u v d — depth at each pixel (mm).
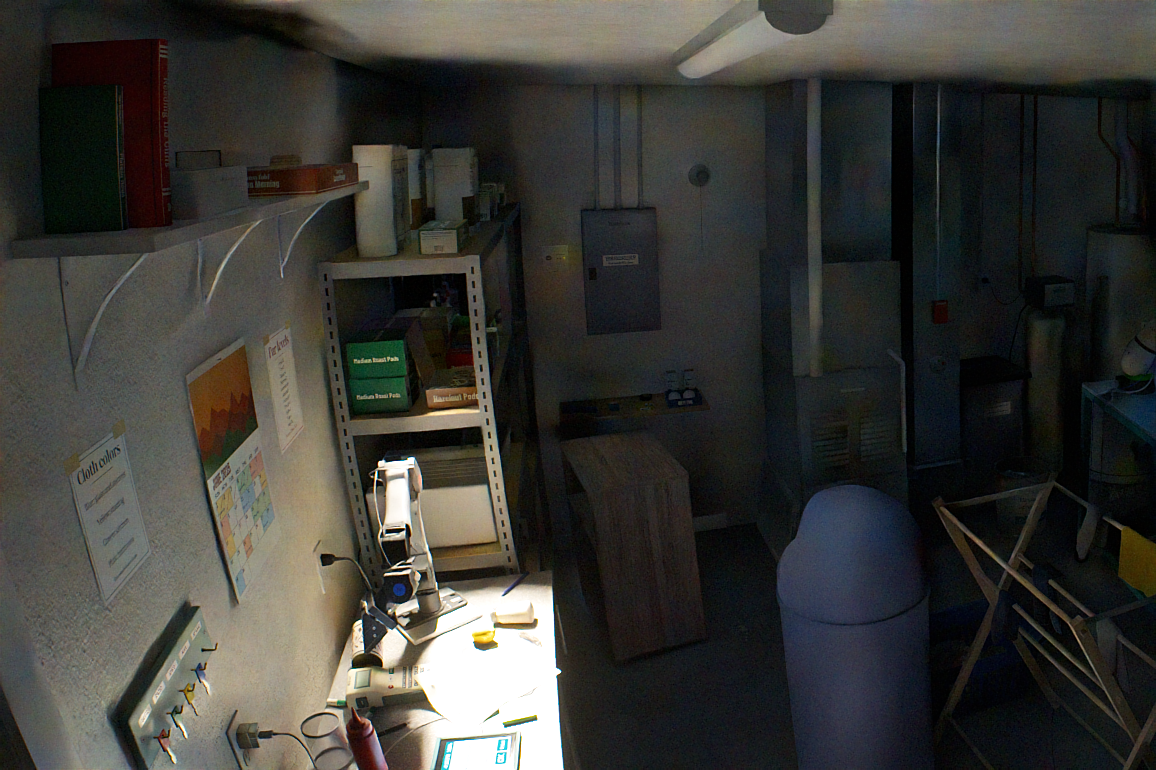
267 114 1432
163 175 736
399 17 1366
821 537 2209
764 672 2971
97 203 667
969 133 4739
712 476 4155
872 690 2207
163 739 675
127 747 619
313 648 1359
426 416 1887
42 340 621
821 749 2235
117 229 684
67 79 649
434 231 1937
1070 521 4464
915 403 4039
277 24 1291
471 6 1317
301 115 1663
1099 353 4867
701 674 2910
